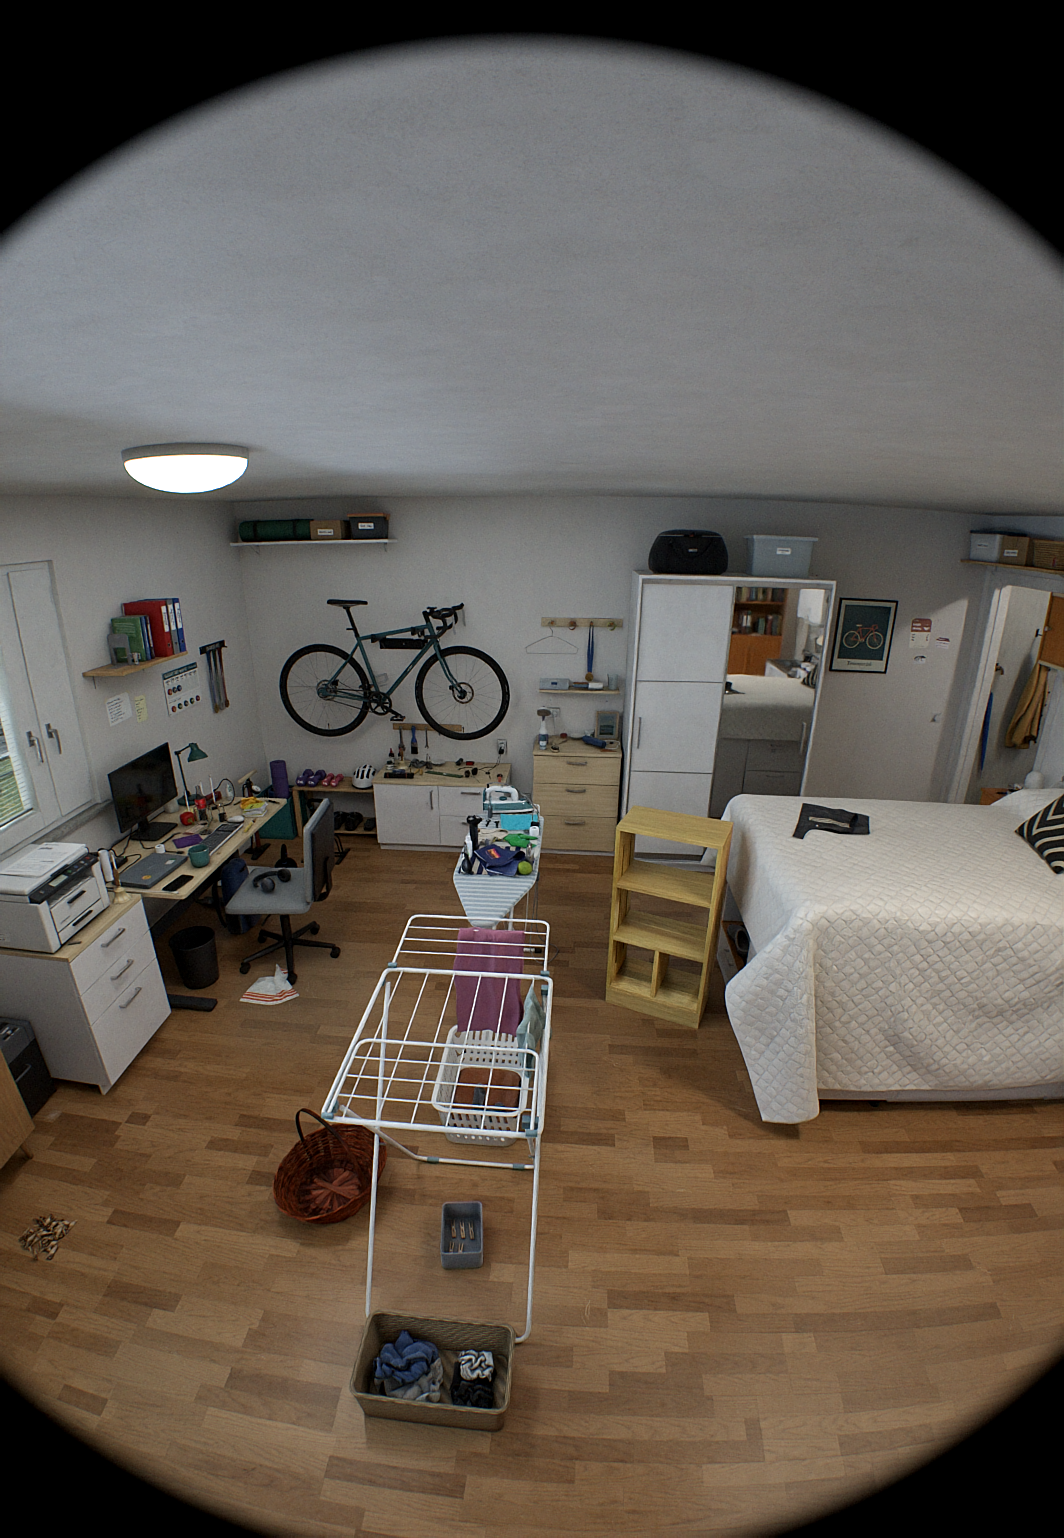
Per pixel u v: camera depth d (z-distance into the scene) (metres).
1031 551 3.647
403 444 1.893
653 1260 2.155
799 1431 1.614
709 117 0.331
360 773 5.103
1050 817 2.752
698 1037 3.196
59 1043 2.680
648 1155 2.567
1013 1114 2.656
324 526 4.449
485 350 0.902
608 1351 1.874
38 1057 2.660
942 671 4.664
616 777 4.714
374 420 1.473
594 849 4.942
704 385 1.094
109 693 3.451
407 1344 1.799
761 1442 1.597
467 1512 1.449
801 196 0.424
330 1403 1.711
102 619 3.352
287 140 0.354
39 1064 2.664
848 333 0.749
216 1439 1.575
